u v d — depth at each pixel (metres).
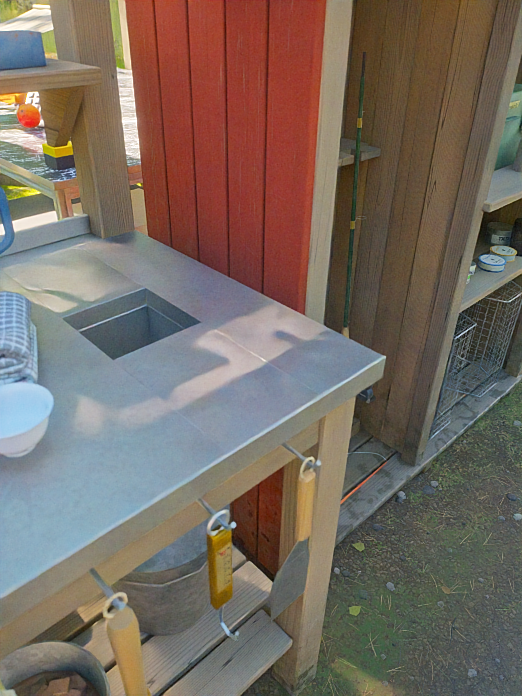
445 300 1.352
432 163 1.261
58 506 0.493
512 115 1.368
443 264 1.319
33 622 0.511
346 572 1.409
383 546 1.483
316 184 0.813
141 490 0.510
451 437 1.757
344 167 1.447
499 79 1.073
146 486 0.514
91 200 0.985
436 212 1.300
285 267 0.899
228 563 0.624
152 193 1.109
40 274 0.883
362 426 1.775
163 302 0.826
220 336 0.735
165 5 0.876
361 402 1.737
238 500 1.335
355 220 1.367
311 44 0.703
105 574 0.555
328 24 0.699
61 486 0.512
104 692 0.823
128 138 1.691
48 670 0.884
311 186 0.809
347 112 1.377
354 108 1.358
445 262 1.313
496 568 1.430
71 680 0.855
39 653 0.864
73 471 0.528
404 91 1.245
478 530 1.530
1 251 0.824
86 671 0.866
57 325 0.753
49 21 3.482
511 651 1.249
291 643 1.044
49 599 0.513
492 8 1.049
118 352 0.867
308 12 0.689
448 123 1.198
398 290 1.467
